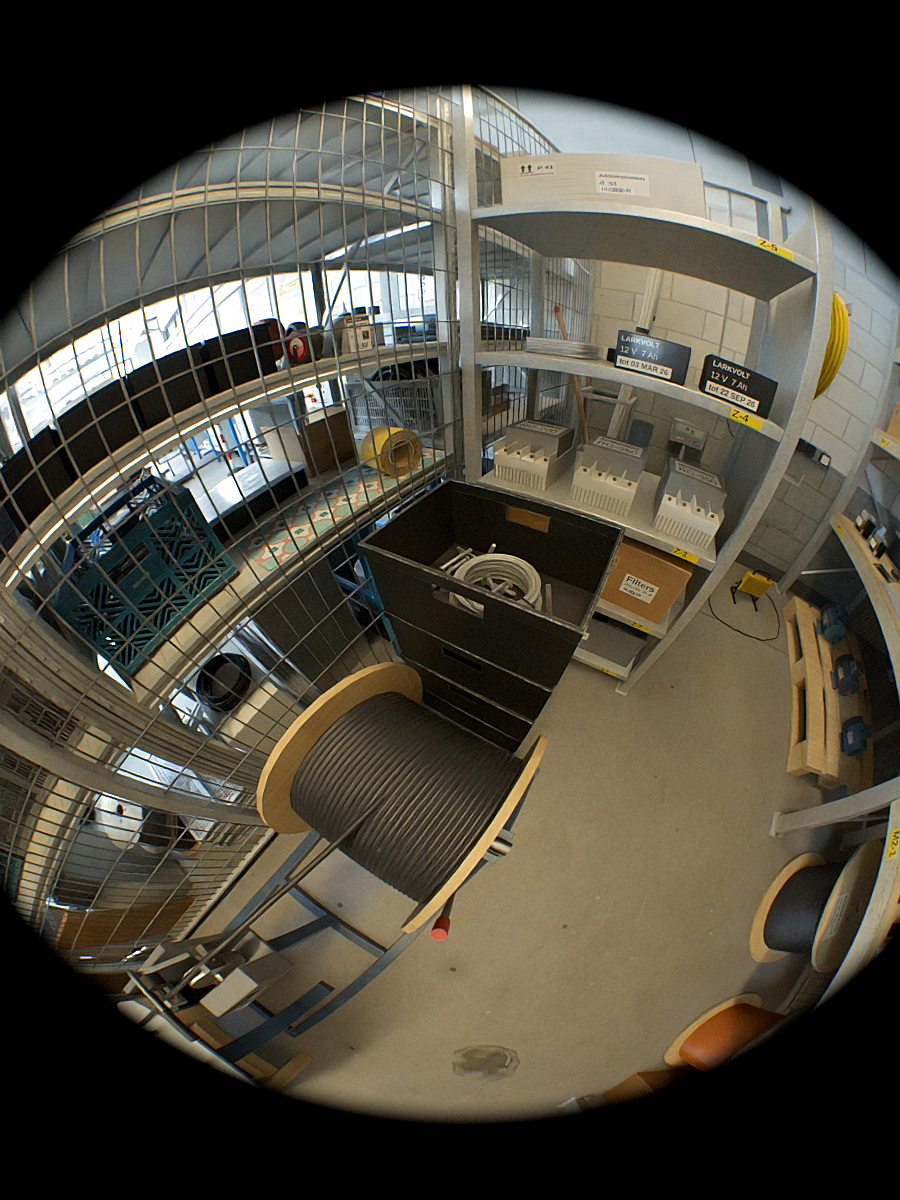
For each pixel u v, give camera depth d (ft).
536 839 2.755
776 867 1.715
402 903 2.242
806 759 2.358
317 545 2.160
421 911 1.059
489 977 1.537
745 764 2.935
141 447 0.817
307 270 1.733
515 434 2.591
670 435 4.641
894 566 2.040
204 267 0.796
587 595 2.368
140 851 1.589
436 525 2.430
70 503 0.586
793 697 3.373
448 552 2.736
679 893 1.974
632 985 1.139
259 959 0.642
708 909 1.677
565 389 4.430
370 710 2.072
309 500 2.501
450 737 2.089
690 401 1.366
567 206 0.616
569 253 1.444
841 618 3.209
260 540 2.143
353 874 2.448
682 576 2.396
